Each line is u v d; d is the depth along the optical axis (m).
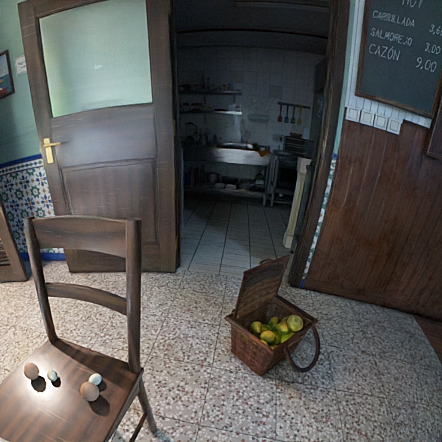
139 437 0.993
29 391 0.637
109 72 1.081
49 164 1.432
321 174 1.152
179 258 1.956
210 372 1.216
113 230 0.494
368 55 0.582
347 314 1.480
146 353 1.335
